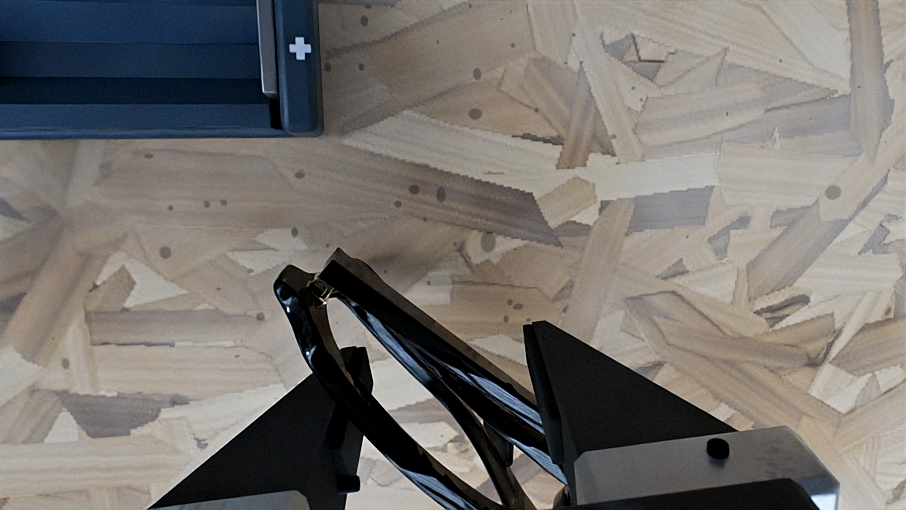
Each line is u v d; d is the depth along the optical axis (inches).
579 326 6.00
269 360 5.51
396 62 5.33
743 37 5.87
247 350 5.46
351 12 5.20
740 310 6.30
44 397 5.21
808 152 6.17
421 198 5.54
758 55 5.92
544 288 5.88
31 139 4.76
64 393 5.24
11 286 5.04
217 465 3.49
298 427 3.77
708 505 2.16
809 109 6.10
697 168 5.98
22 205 4.97
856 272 6.48
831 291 6.46
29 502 5.32
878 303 6.59
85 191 5.04
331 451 3.73
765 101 6.00
